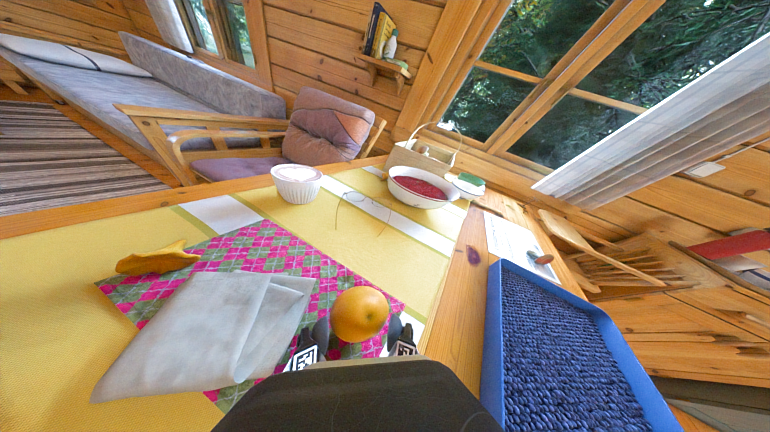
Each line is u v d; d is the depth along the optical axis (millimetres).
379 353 190
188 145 941
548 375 216
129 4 1482
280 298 193
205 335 147
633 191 685
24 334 133
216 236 243
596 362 251
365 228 363
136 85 1208
